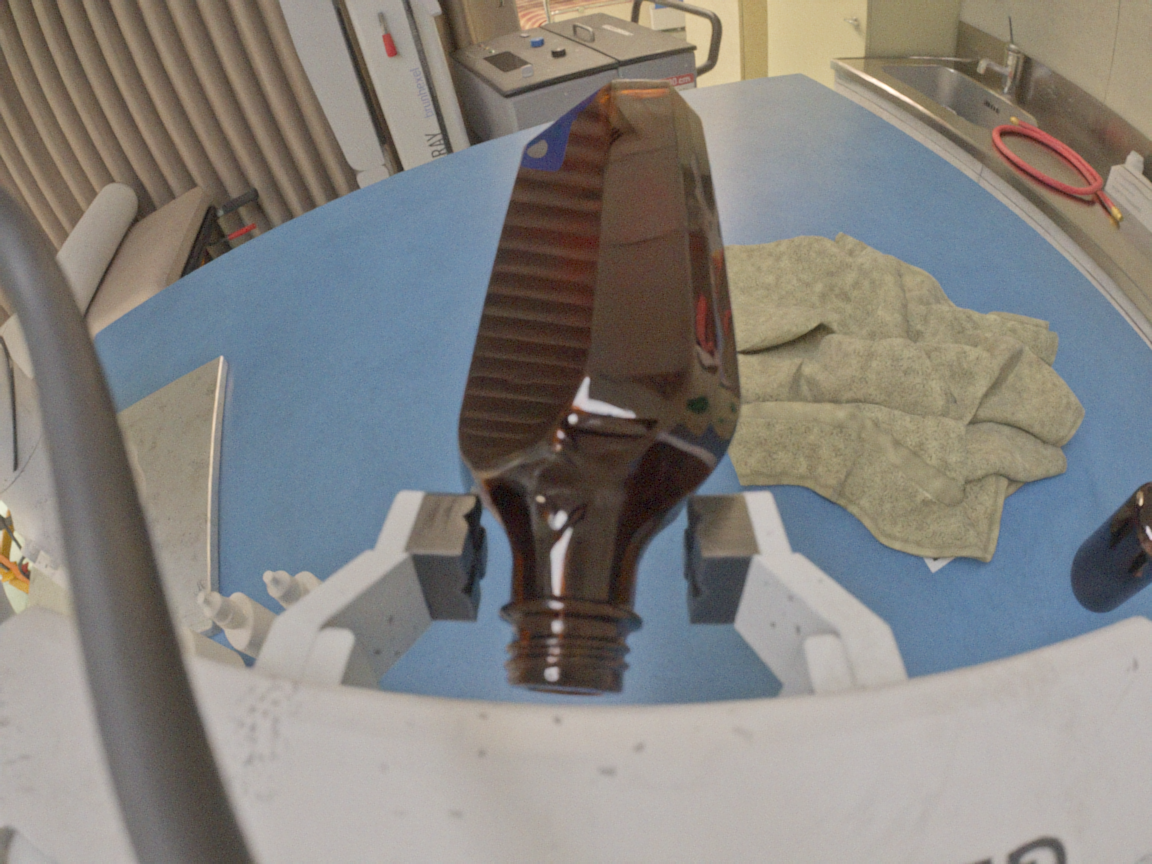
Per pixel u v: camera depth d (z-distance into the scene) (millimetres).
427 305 565
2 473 299
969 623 304
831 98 753
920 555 334
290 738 50
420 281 591
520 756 51
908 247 520
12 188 971
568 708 57
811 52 1307
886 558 345
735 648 331
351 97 1016
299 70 1189
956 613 311
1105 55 631
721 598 91
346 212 723
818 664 66
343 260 648
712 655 331
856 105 734
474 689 340
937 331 420
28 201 1025
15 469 309
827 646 68
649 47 1046
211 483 458
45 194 1049
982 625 301
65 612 391
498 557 393
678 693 321
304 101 1263
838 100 747
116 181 1164
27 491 325
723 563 86
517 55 1123
